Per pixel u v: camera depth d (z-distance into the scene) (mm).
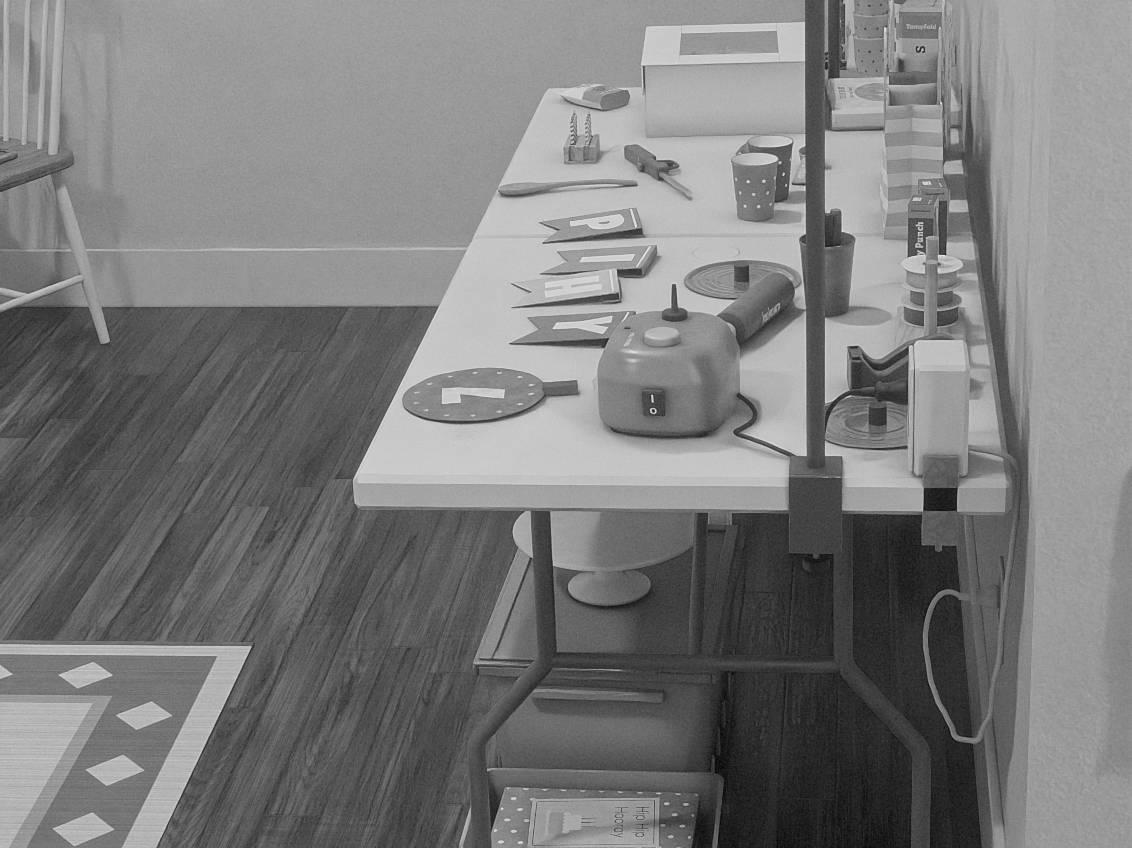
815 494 2689
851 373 2910
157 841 3423
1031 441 2657
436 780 3556
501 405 2924
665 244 3517
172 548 4370
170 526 4463
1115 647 2623
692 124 4063
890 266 3379
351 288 5582
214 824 3467
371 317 5518
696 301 3274
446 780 3555
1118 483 2550
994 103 3425
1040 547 2589
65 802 3535
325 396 5058
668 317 2889
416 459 2793
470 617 4056
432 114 5415
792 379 2983
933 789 3473
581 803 3317
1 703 3832
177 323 5537
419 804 3495
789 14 5234
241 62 5422
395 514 4470
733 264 3410
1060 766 2687
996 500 2671
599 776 3365
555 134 4121
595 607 3500
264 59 5413
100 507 4559
